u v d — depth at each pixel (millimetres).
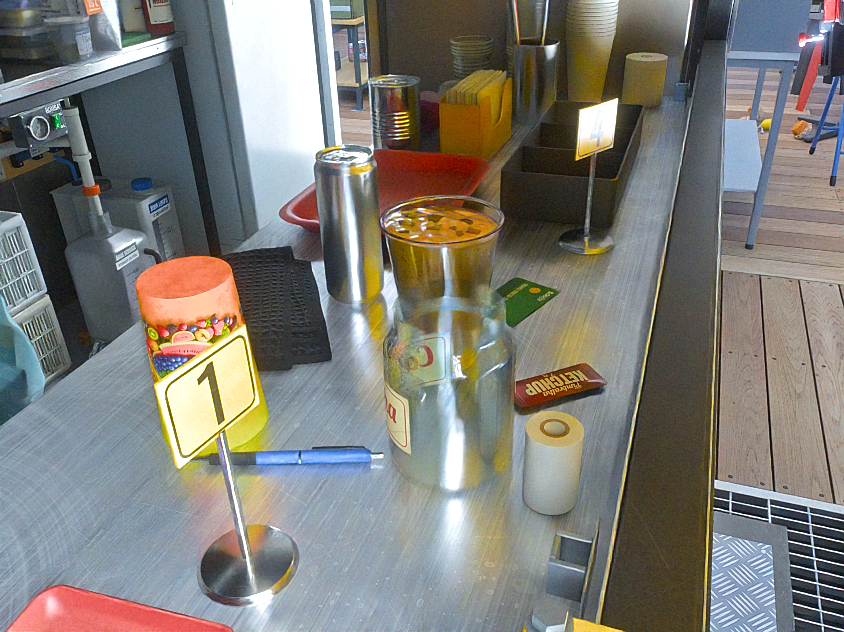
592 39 1248
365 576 434
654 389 482
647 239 822
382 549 452
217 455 519
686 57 1545
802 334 2289
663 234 832
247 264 738
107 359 648
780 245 2838
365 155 666
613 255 790
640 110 1083
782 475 1760
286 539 453
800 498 1693
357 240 677
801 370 2125
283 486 502
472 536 458
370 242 686
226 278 498
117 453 538
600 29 1238
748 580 1278
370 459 516
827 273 2626
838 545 1587
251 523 474
